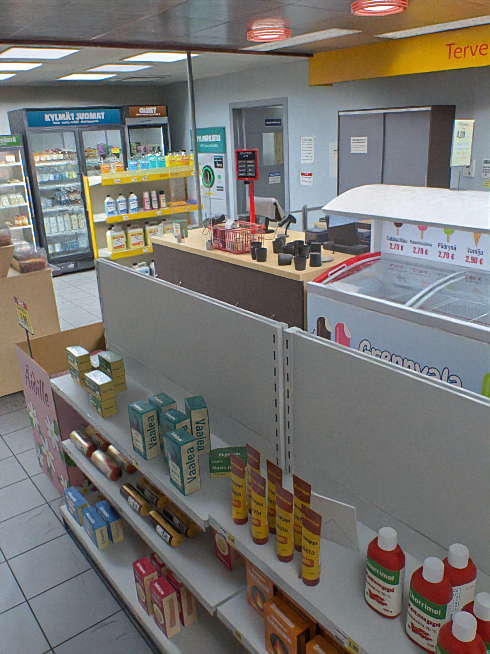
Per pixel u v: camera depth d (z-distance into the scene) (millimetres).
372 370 1263
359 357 1289
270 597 1482
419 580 1026
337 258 3879
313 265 3663
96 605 2235
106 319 2500
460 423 1105
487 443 1065
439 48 4475
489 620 921
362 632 1108
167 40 4336
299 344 1450
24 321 2685
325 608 1170
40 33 3720
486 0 3287
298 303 3614
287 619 1347
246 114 7367
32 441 3485
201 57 5449
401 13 3629
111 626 2134
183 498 1613
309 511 1184
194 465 1608
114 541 2377
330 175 6088
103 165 5807
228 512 1485
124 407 2168
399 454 1260
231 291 4199
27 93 7327
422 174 4890
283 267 3700
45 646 2055
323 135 6137
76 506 2452
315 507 1306
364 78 5136
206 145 7842
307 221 6683
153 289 2048
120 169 5932
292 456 1595
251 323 1600
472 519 1138
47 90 7474
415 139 4857
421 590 1022
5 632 2119
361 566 1278
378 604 1137
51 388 2561
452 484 1158
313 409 1470
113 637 2085
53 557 2505
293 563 1298
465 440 1105
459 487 1145
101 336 3265
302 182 6584
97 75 6471
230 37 4334
